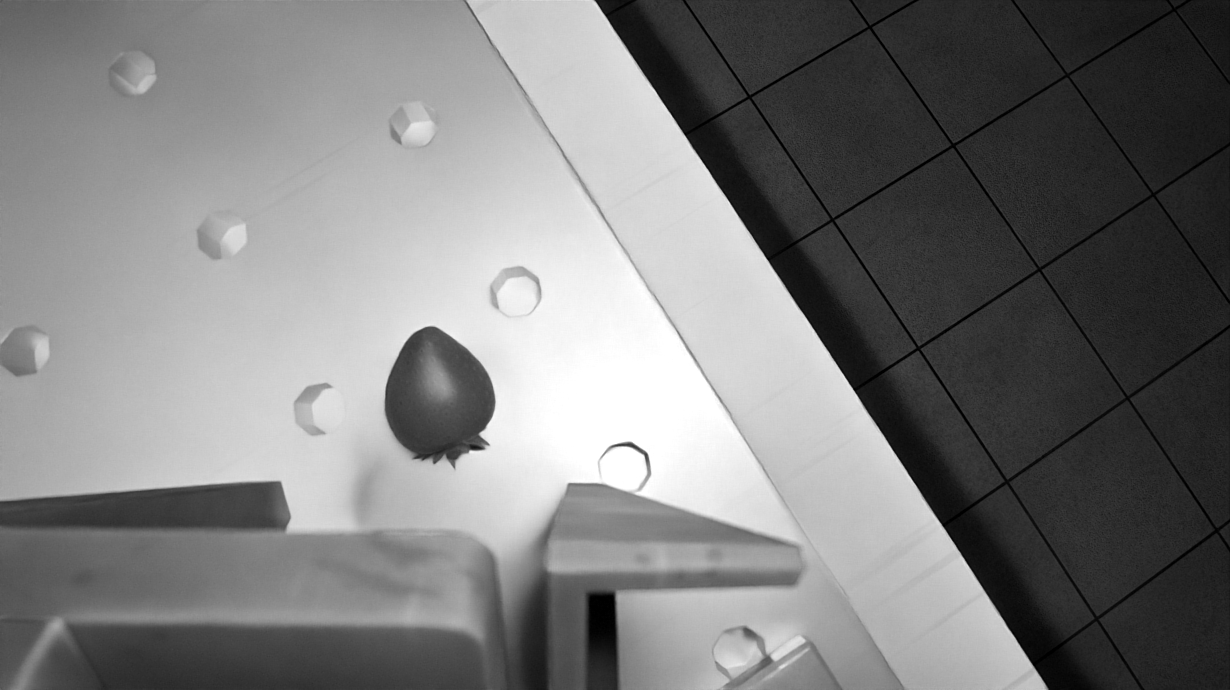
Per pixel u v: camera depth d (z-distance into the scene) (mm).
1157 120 1063
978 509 978
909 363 1003
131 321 185
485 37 198
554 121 198
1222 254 1037
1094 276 1027
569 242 190
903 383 999
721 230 195
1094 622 962
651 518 77
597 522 72
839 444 188
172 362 184
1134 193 1046
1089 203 1042
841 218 1029
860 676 177
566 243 190
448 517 180
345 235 189
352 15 198
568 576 55
